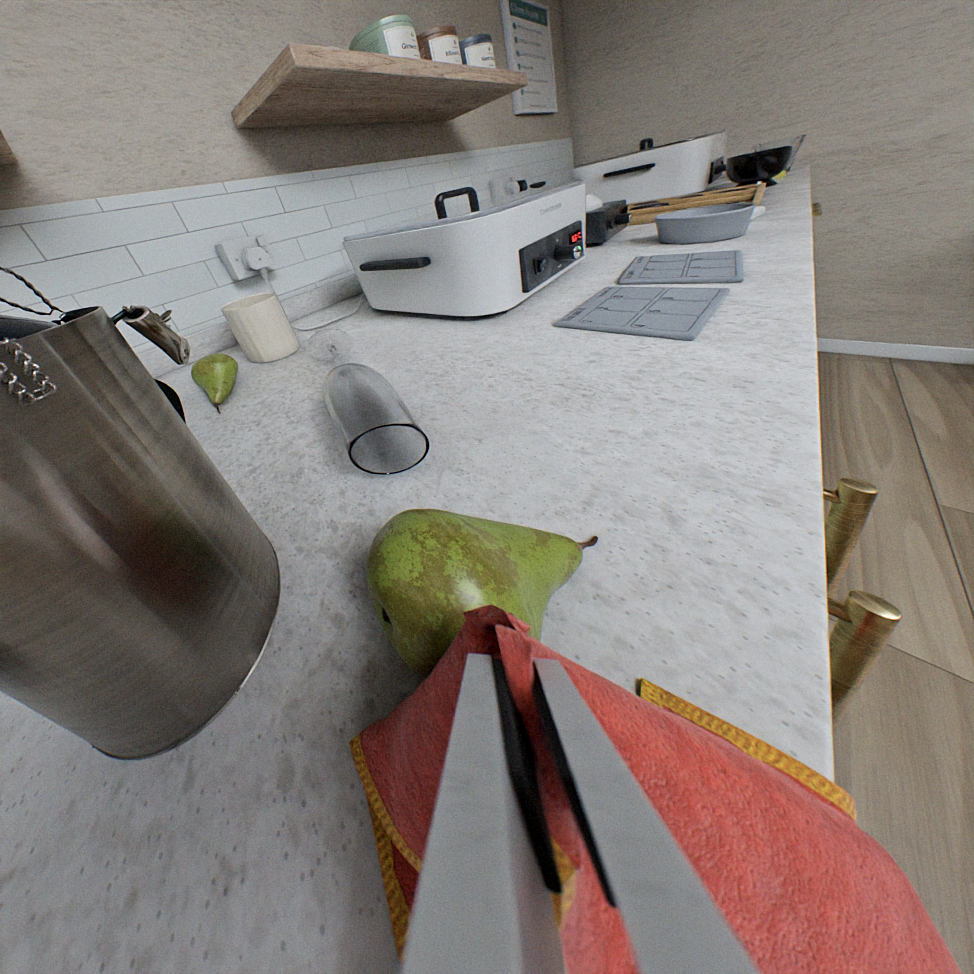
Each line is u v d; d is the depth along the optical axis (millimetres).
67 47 425
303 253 657
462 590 105
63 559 88
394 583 114
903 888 71
